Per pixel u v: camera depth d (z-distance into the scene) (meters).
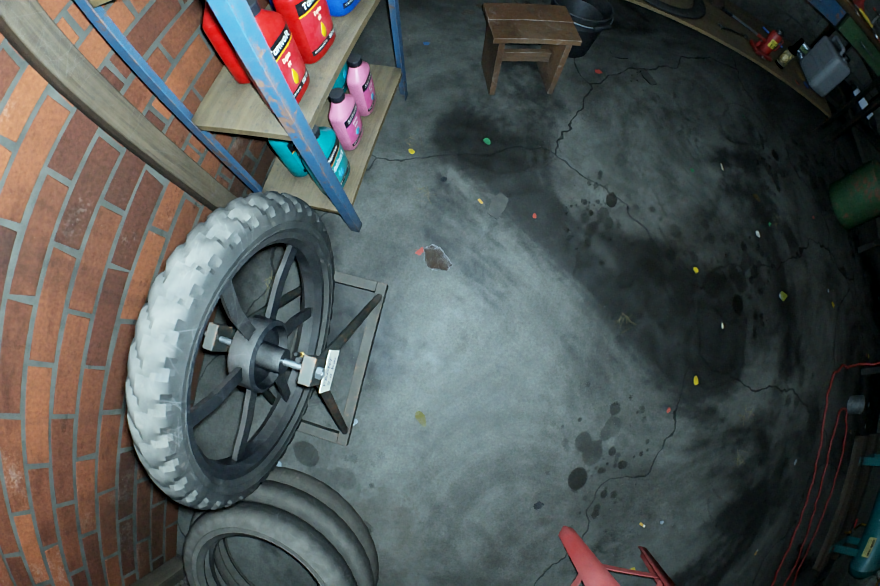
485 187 1.100
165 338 0.293
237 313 0.453
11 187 0.274
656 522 0.851
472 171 1.113
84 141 0.415
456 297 1.017
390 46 1.247
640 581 0.798
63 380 0.435
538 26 0.935
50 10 0.211
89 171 0.447
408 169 1.111
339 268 1.031
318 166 0.667
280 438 0.634
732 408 0.936
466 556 0.837
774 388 0.948
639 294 1.027
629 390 0.956
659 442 0.917
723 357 0.979
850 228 1.094
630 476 0.893
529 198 1.094
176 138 0.660
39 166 0.327
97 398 0.533
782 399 0.937
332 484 0.882
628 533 0.846
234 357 0.487
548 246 1.058
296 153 0.844
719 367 0.971
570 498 0.880
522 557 0.835
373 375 0.961
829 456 0.859
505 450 0.916
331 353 0.599
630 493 0.879
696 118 1.210
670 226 1.085
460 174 1.109
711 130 1.199
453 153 1.128
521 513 0.870
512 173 1.114
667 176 1.132
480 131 1.151
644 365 0.974
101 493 0.507
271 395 0.805
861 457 0.760
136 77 0.485
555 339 0.992
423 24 1.283
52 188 0.369
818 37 0.995
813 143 1.244
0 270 0.275
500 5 0.957
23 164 0.290
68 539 0.343
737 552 0.795
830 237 1.107
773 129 1.235
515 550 0.841
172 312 0.300
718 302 1.024
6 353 0.289
